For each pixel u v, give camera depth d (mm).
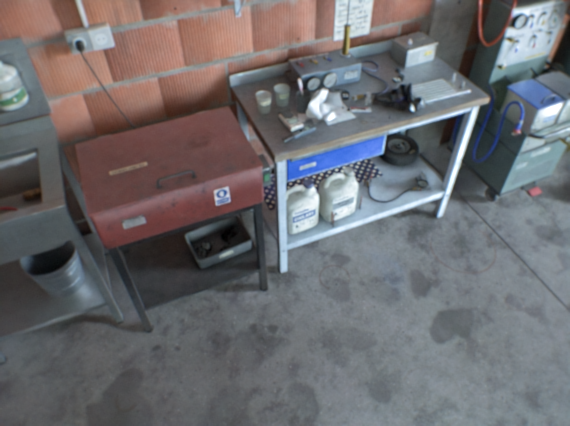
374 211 2635
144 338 2356
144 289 2325
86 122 2183
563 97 2479
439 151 3350
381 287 2561
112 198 1764
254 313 2454
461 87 2281
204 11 2056
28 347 2321
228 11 2097
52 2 1798
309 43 2381
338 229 2567
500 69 2607
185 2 1994
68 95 2064
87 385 2189
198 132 2039
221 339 2352
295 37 2325
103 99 2142
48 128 2101
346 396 2152
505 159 2710
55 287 2200
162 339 2352
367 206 2661
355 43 2496
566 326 2388
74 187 2326
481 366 2245
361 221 2604
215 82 2316
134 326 2403
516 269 2637
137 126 2308
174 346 2326
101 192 1787
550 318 2421
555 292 2530
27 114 2034
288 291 2546
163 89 2229
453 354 2289
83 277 2341
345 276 2612
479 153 2896
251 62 2321
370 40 2522
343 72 2272
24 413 2097
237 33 2186
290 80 2245
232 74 2324
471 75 2747
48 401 2136
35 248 1869
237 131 2042
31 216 1745
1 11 1738
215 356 2289
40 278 2122
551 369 2230
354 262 2678
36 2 1766
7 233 1767
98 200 1757
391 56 2509
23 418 2082
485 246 2753
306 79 2220
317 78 2213
